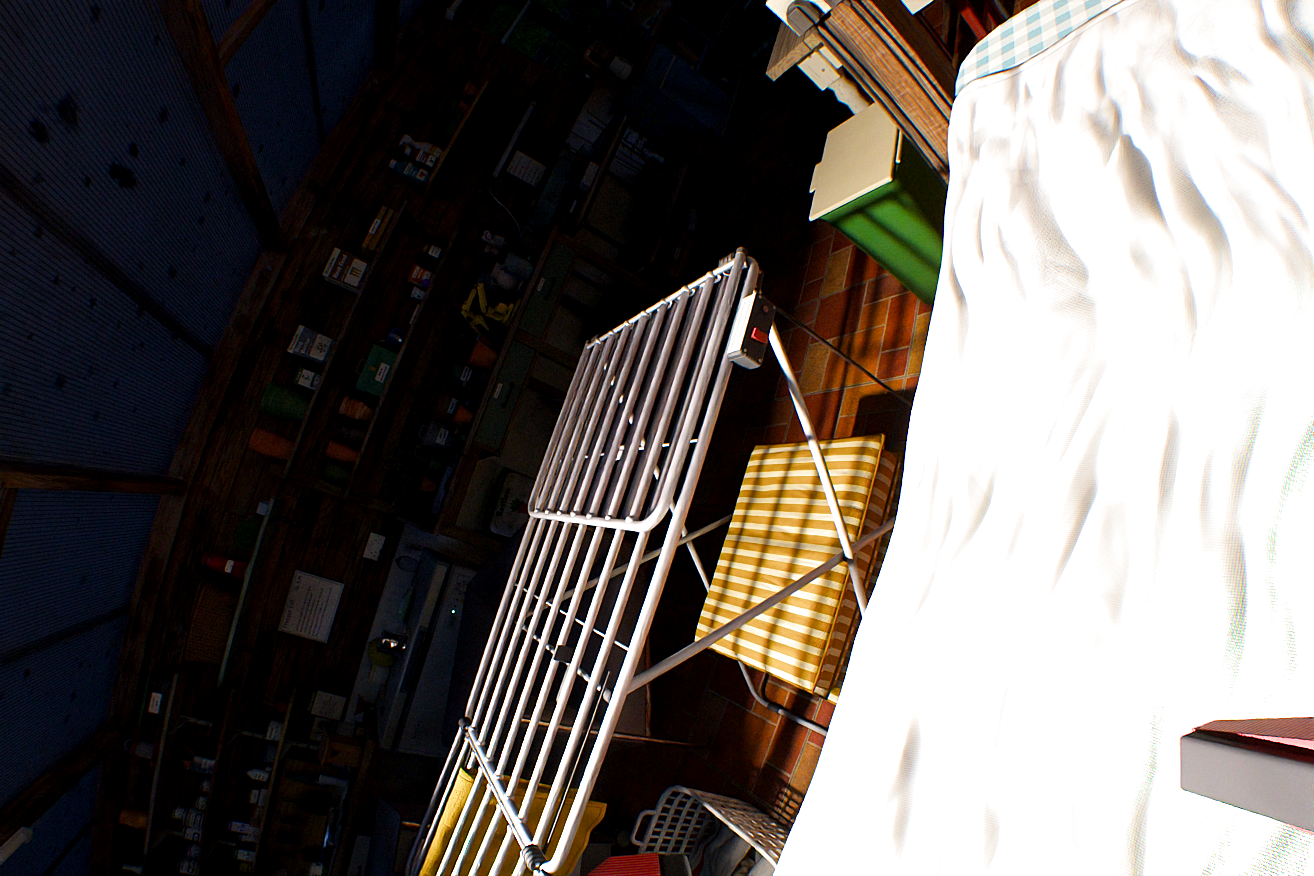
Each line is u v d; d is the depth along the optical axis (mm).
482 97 2481
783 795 1262
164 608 2202
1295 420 128
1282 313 134
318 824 2604
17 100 628
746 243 2354
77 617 1639
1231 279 155
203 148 1354
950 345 301
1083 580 203
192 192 1427
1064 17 246
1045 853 177
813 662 906
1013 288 270
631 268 2799
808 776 1217
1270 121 131
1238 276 152
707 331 701
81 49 702
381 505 2599
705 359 640
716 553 1863
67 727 1690
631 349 880
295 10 1362
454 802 942
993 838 200
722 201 2747
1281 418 133
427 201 2564
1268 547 133
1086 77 230
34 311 964
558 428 1109
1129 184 205
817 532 980
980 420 277
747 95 2932
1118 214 211
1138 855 144
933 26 1477
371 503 2571
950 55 1355
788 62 1011
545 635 858
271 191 2000
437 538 2809
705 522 1981
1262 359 142
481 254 2679
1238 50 140
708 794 1284
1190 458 168
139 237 1268
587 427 1005
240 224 1877
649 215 2636
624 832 1713
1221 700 136
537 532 1055
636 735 1389
